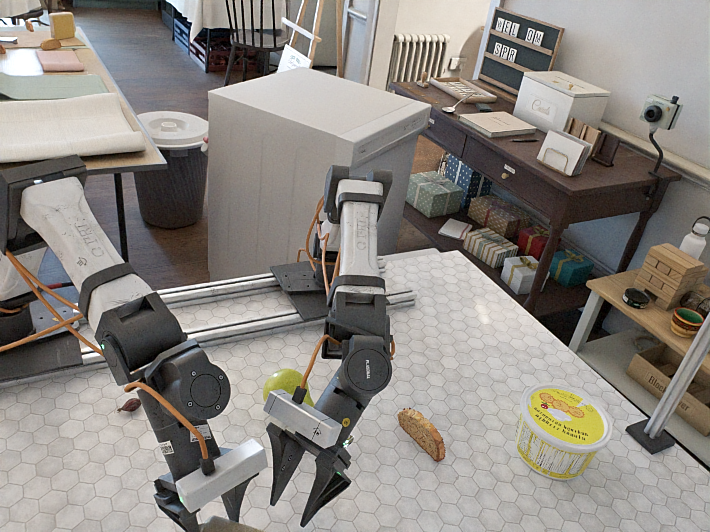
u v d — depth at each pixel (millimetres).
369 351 705
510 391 1140
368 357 702
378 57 4221
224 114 2241
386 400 1078
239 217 2421
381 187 881
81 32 3148
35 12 4636
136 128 2152
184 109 4566
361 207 859
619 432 1084
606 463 1018
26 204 694
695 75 2283
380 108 2325
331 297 829
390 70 4527
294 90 2379
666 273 2107
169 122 2952
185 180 2931
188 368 609
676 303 2142
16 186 679
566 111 2457
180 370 603
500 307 1373
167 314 680
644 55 2448
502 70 2987
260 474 913
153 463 905
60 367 998
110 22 6547
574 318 2852
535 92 2583
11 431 922
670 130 2403
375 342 710
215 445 681
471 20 4737
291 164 2171
